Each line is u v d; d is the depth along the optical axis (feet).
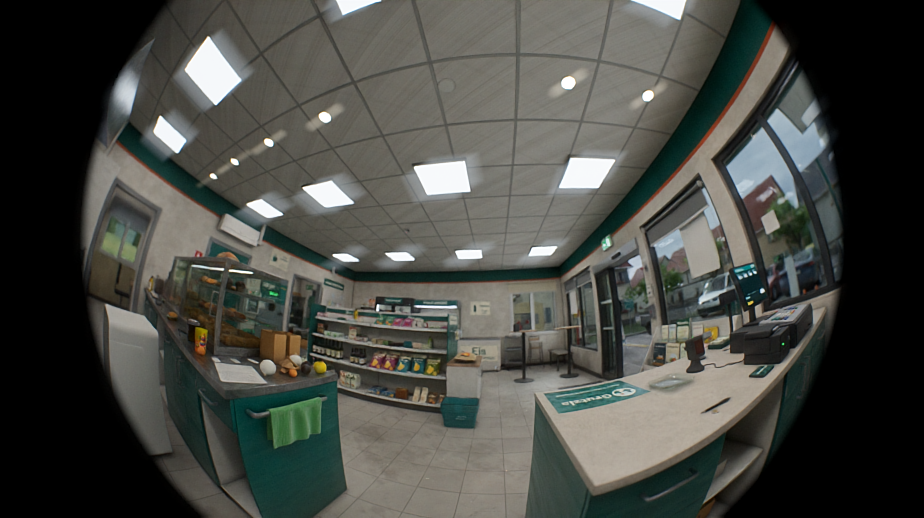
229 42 1.886
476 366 8.105
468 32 3.314
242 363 2.140
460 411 6.422
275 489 0.953
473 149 6.840
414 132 6.110
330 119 5.236
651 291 6.793
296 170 7.189
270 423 1.483
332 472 2.148
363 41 3.279
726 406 0.618
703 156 3.698
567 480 1.003
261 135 5.131
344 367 9.854
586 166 7.036
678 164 4.911
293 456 1.617
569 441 1.276
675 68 2.813
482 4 2.688
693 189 4.395
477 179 8.362
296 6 1.981
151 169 2.943
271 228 12.236
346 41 3.182
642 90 3.844
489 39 3.456
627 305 27.915
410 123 5.771
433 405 7.671
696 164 4.071
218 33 1.464
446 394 8.236
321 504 1.443
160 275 3.774
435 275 22.102
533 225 12.104
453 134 6.232
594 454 0.974
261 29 2.084
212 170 5.892
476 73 4.307
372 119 5.493
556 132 5.910
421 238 14.012
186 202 5.500
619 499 0.533
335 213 10.737
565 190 8.786
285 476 1.259
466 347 17.073
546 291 19.755
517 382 12.317
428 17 2.954
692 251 4.834
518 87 4.602
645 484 0.530
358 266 21.254
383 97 4.840
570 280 17.831
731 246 3.001
